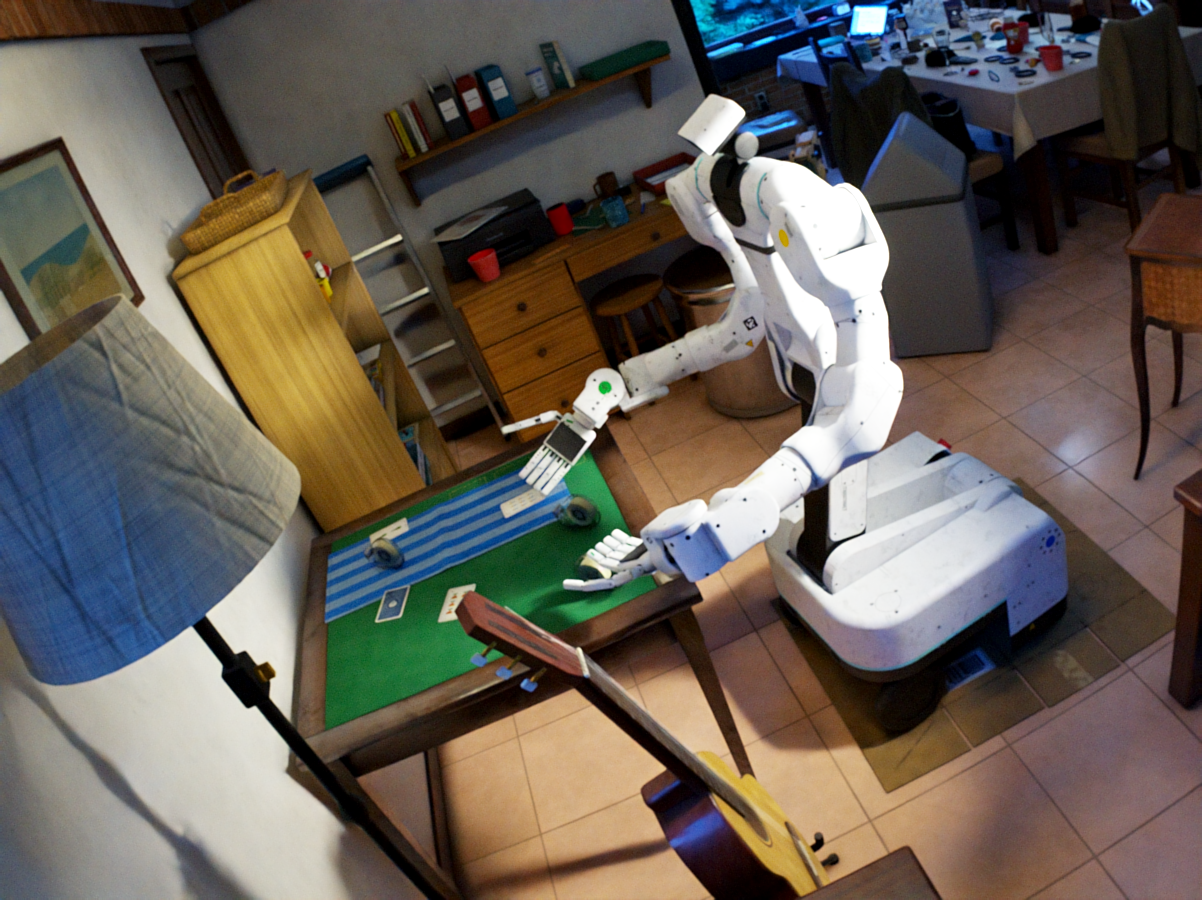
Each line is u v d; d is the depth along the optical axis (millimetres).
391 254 3655
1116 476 2309
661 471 3225
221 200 1949
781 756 2019
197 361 1961
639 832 1983
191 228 2102
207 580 769
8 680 873
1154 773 1555
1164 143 3169
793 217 1322
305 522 2268
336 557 2048
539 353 3363
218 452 814
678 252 3923
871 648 1797
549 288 3288
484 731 2449
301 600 1987
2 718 831
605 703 1127
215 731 1318
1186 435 2308
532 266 3251
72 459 706
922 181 2798
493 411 3779
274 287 2013
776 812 1519
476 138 3521
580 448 1915
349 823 1647
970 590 1783
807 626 2055
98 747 991
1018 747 1770
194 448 790
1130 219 3243
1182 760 1545
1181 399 2440
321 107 3326
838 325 1364
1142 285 1944
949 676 2009
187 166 2463
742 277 1790
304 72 3249
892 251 3001
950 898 1547
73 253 1467
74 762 926
